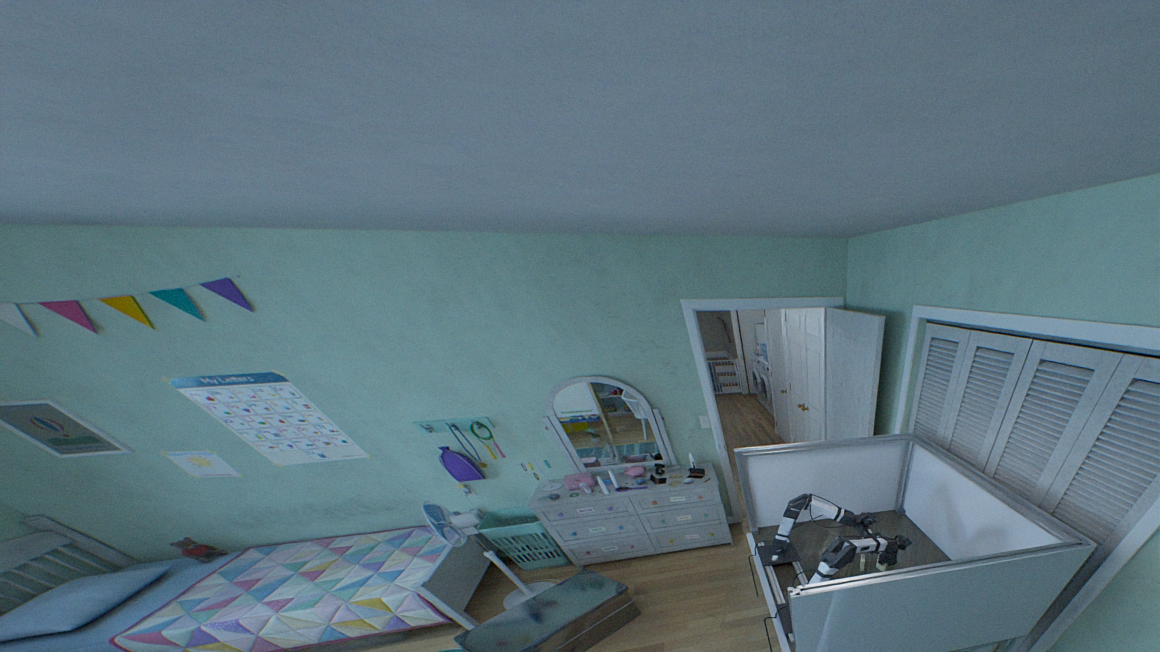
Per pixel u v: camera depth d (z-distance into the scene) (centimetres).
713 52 41.2
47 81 46.2
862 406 241.9
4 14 34.7
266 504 251.8
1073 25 37.2
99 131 61.4
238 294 182.9
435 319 208.8
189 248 170.3
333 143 67.5
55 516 226.6
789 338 396.5
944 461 180.6
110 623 206.1
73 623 198.5
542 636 213.7
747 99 52.1
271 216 141.6
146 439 212.7
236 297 183.3
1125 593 127.6
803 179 94.3
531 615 227.1
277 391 212.8
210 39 38.4
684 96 51.1
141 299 177.0
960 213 146.1
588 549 296.5
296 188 99.6
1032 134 65.6
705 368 262.2
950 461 175.9
